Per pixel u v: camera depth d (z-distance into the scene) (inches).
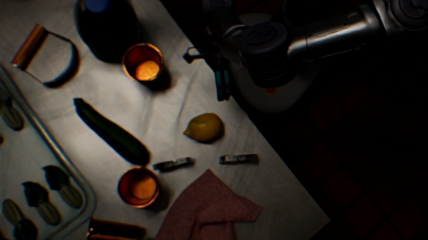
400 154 87.76
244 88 68.31
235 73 68.09
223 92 37.55
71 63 36.95
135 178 39.24
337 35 29.32
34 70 36.86
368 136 85.76
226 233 41.04
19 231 34.33
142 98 40.23
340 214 82.17
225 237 41.07
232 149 42.80
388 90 88.27
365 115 85.98
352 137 84.58
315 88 82.97
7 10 36.31
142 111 40.12
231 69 67.99
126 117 39.54
